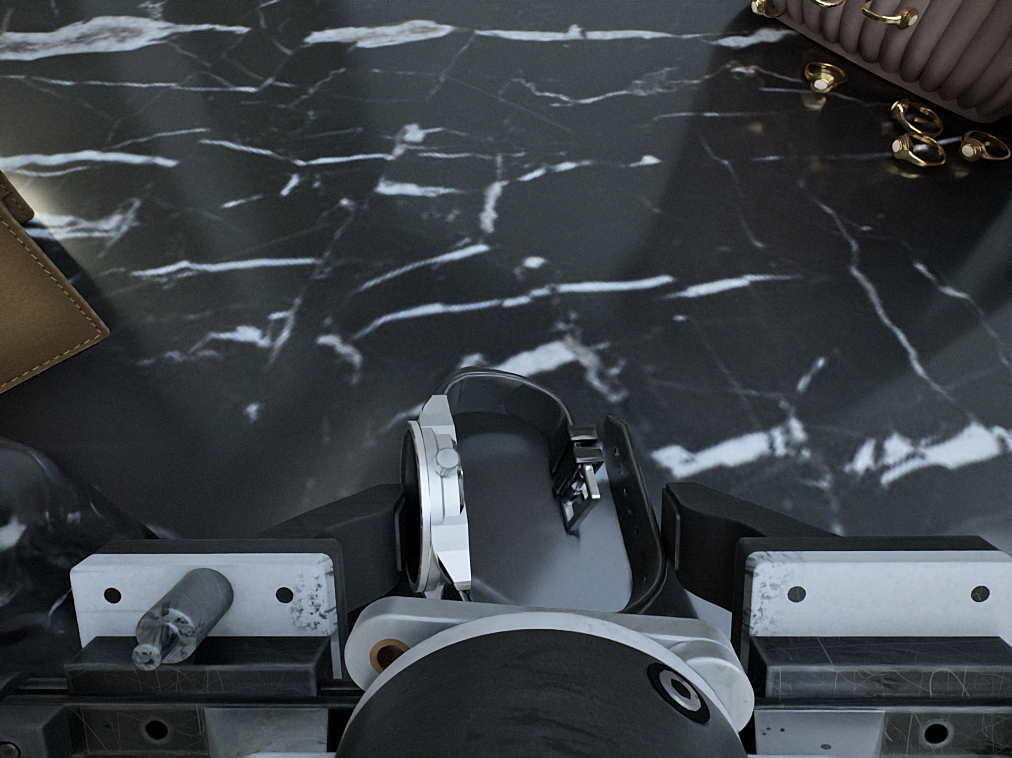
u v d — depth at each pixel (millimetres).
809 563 106
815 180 279
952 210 271
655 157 285
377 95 304
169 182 272
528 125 295
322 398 221
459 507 160
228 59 316
